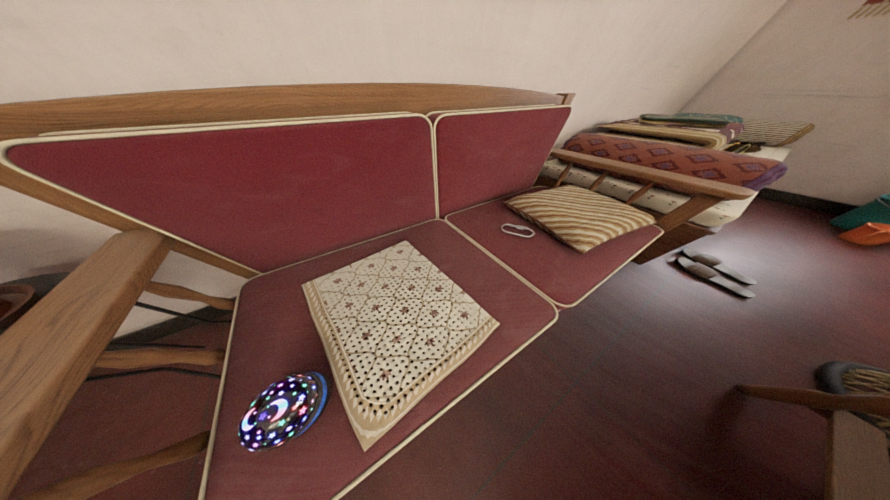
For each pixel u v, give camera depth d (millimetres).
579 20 534
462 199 659
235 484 209
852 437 366
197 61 283
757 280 815
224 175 288
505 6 423
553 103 630
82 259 386
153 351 249
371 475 403
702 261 875
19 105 210
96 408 488
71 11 219
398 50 388
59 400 157
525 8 445
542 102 601
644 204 712
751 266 879
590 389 518
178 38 263
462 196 646
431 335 322
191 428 459
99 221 304
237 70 308
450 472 406
